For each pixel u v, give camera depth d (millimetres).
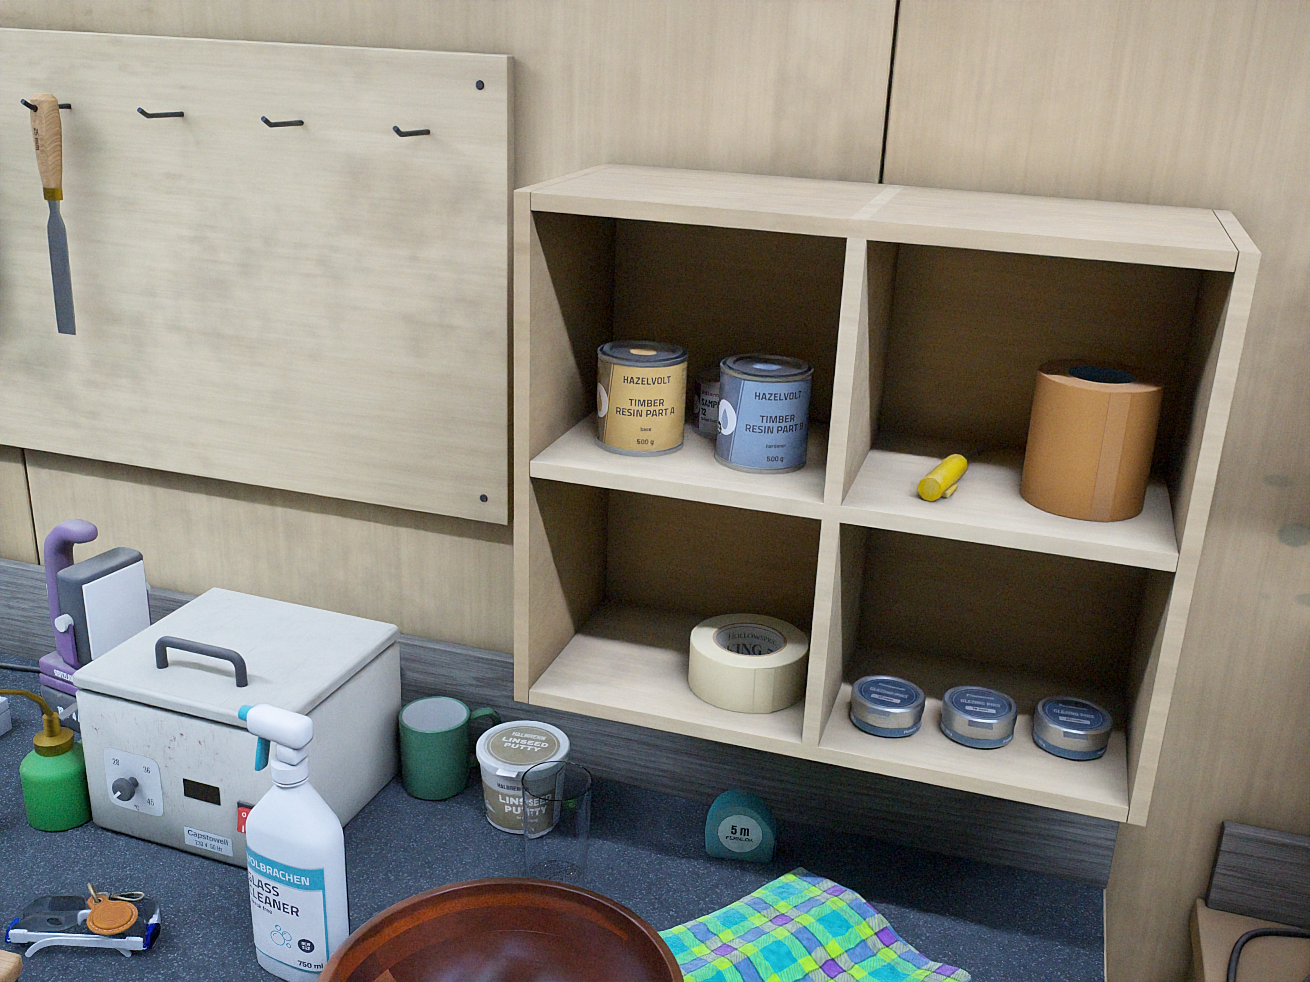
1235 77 1132
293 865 1165
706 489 1150
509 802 1427
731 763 1494
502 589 1538
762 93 1259
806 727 1198
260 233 1452
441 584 1562
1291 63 1115
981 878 1406
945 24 1189
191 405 1558
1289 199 1150
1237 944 1310
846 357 1073
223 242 1470
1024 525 1090
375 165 1382
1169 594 1067
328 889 1177
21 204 1538
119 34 1428
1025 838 1411
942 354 1276
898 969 1243
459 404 1446
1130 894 1419
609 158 1326
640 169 1284
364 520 1566
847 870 1411
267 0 1384
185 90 1422
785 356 1219
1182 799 1364
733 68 1259
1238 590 1276
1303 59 1112
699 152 1296
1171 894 1404
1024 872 1419
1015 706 1221
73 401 1611
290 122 1369
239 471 1569
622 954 1142
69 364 1594
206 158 1442
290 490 1557
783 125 1262
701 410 1275
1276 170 1145
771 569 1409
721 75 1265
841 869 1412
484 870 1387
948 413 1294
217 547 1648
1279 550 1251
